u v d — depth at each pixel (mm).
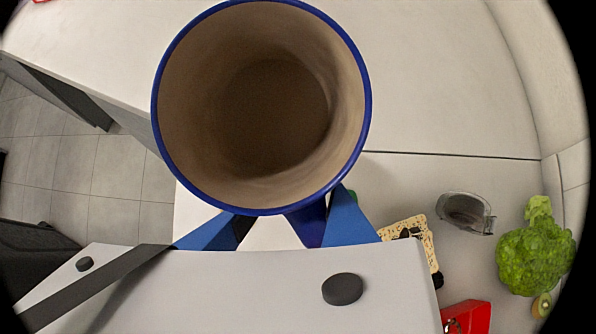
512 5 385
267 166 191
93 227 1146
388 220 328
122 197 1198
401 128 362
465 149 359
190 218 320
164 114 104
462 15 448
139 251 59
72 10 422
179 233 314
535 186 348
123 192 1205
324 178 108
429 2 448
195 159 121
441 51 409
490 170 352
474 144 362
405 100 375
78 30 402
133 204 1193
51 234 968
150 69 374
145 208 1191
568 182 281
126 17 407
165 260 56
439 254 316
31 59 386
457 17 444
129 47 386
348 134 115
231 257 54
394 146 355
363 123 96
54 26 411
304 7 90
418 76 389
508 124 378
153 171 1241
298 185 124
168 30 396
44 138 1260
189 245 98
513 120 382
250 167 178
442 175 346
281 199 110
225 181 127
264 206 104
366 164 346
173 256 58
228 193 113
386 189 338
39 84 759
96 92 371
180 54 102
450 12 446
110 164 1239
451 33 426
